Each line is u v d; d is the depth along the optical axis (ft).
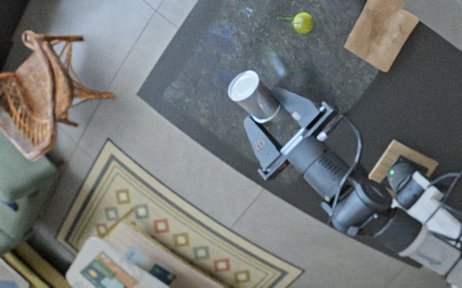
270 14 2.780
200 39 2.776
